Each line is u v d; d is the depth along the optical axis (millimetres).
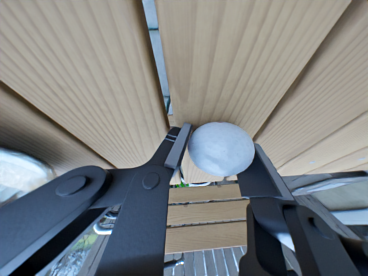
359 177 813
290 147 103
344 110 69
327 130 85
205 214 369
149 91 51
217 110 62
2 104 50
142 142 81
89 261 933
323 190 1190
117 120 63
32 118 58
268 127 79
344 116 74
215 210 379
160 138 78
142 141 80
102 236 1082
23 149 77
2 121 58
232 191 431
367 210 943
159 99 56
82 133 69
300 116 71
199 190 432
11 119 57
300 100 61
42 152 81
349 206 1068
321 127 82
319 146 105
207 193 424
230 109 62
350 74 51
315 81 53
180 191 428
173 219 357
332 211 1198
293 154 115
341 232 1046
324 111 69
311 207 1252
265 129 82
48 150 80
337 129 90
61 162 94
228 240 320
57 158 89
